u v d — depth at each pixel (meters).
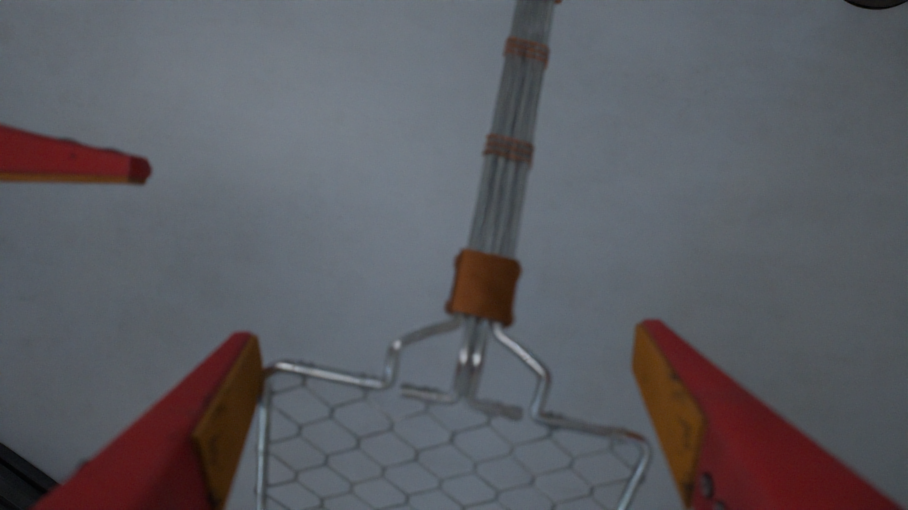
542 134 0.448
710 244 0.451
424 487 0.473
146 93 0.455
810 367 0.456
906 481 0.461
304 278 0.463
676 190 0.448
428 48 0.445
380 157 0.453
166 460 0.087
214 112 0.454
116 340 0.471
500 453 0.469
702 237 0.450
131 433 0.093
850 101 0.439
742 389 0.100
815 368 0.456
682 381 0.105
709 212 0.449
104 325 0.471
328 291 0.463
